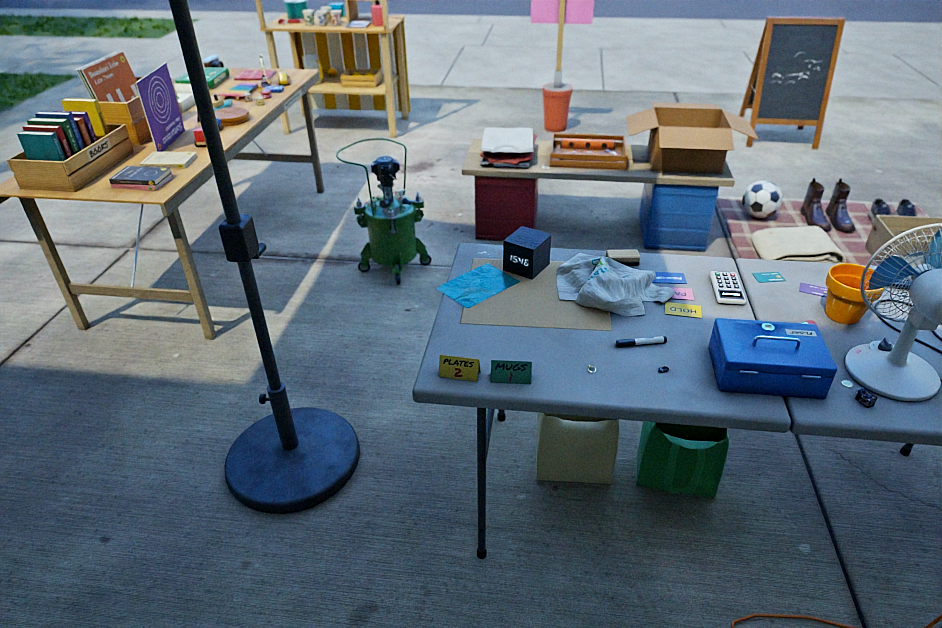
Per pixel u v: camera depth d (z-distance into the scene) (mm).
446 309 1901
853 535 2130
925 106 5513
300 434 2421
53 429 2560
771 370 1547
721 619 1906
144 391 2733
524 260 2002
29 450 2472
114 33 7888
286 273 3475
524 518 2198
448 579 2019
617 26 8023
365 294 3304
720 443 2122
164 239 3792
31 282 3431
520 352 1736
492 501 2256
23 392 2737
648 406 1565
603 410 1575
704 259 2111
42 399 2701
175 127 3028
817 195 3802
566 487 2302
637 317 1858
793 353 1570
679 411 1553
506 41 7480
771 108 4711
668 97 5783
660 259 2114
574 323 1838
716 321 1680
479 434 1802
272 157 4178
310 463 2316
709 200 3427
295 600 1969
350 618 1921
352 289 3343
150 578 2033
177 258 3615
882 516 2188
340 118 5436
